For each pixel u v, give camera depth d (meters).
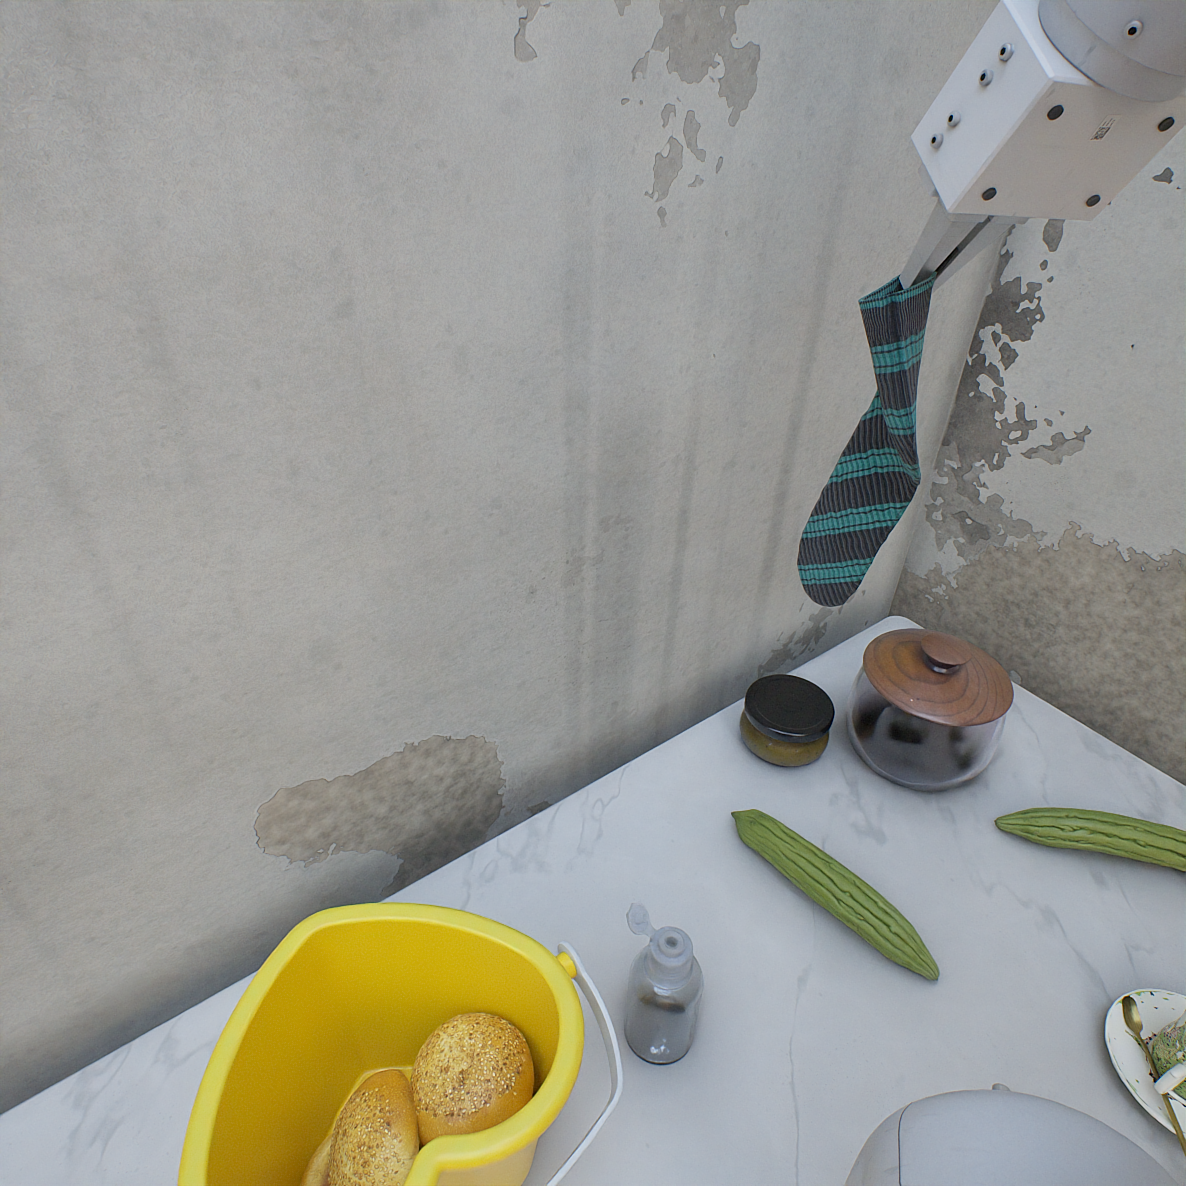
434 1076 0.452
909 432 0.457
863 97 0.587
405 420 0.492
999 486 0.873
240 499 0.453
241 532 0.463
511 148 0.448
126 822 0.512
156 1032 0.569
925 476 0.930
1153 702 0.818
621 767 0.777
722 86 0.511
